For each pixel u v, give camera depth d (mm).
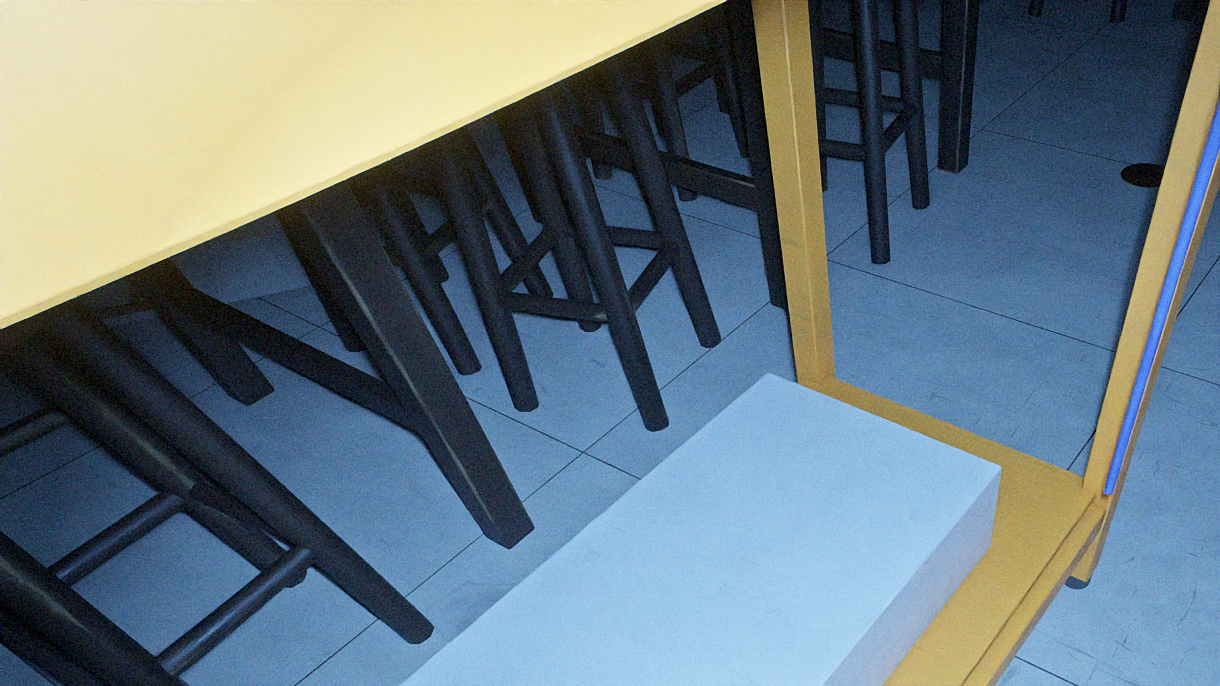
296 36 104
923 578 630
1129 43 1861
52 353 670
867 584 600
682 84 1370
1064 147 1569
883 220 1276
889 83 1770
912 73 1257
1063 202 1443
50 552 990
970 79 1406
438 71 119
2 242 91
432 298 1090
